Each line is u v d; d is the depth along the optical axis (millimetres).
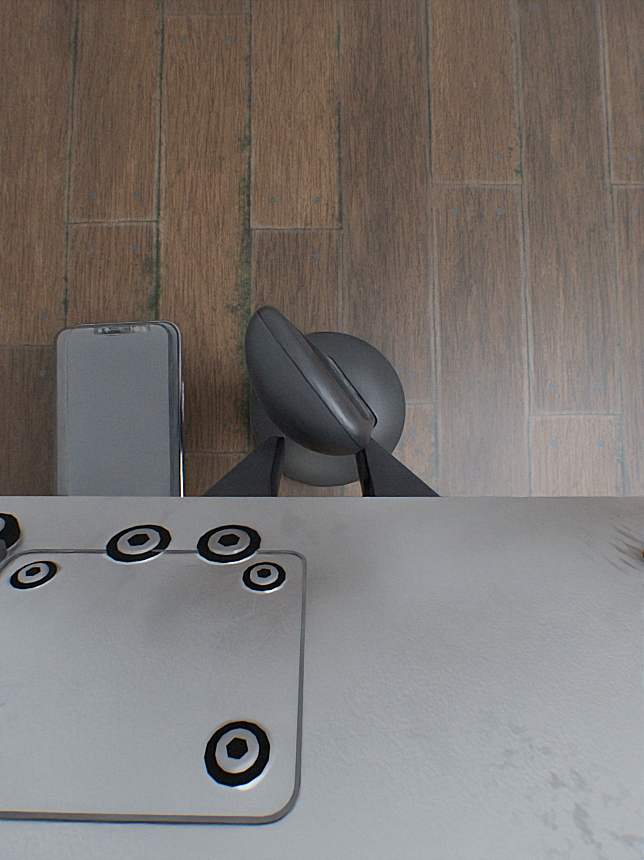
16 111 297
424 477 286
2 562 59
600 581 55
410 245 292
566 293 290
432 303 290
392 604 52
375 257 292
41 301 292
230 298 291
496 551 60
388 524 66
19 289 292
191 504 72
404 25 299
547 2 299
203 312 291
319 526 66
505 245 292
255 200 294
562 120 295
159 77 298
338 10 299
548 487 285
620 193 293
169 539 63
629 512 68
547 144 295
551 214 293
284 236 293
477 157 294
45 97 298
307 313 290
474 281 291
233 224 293
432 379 288
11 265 293
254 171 295
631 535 63
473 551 60
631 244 291
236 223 293
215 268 292
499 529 65
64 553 61
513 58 297
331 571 57
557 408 287
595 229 292
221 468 286
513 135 295
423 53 298
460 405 287
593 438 286
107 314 291
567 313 290
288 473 270
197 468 287
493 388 288
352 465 265
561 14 299
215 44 299
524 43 298
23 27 300
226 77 298
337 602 52
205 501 73
